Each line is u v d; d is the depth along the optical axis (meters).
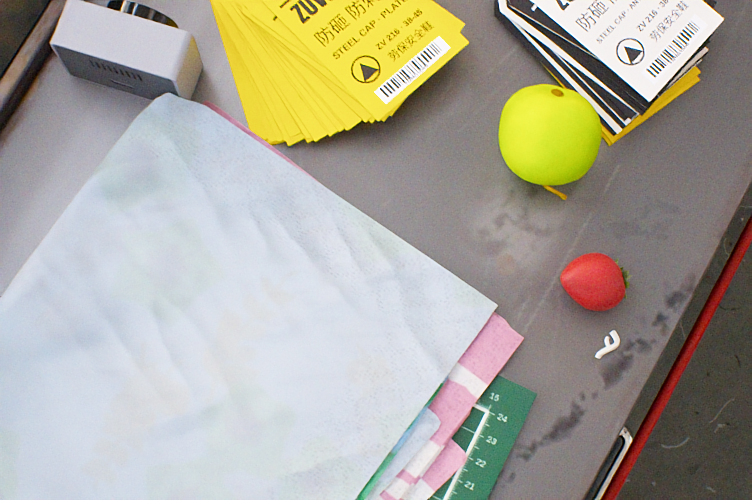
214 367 0.621
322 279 0.630
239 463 0.613
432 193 0.646
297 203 0.640
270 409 0.618
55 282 0.622
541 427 0.628
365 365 0.621
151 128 0.638
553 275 0.640
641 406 1.380
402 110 0.653
